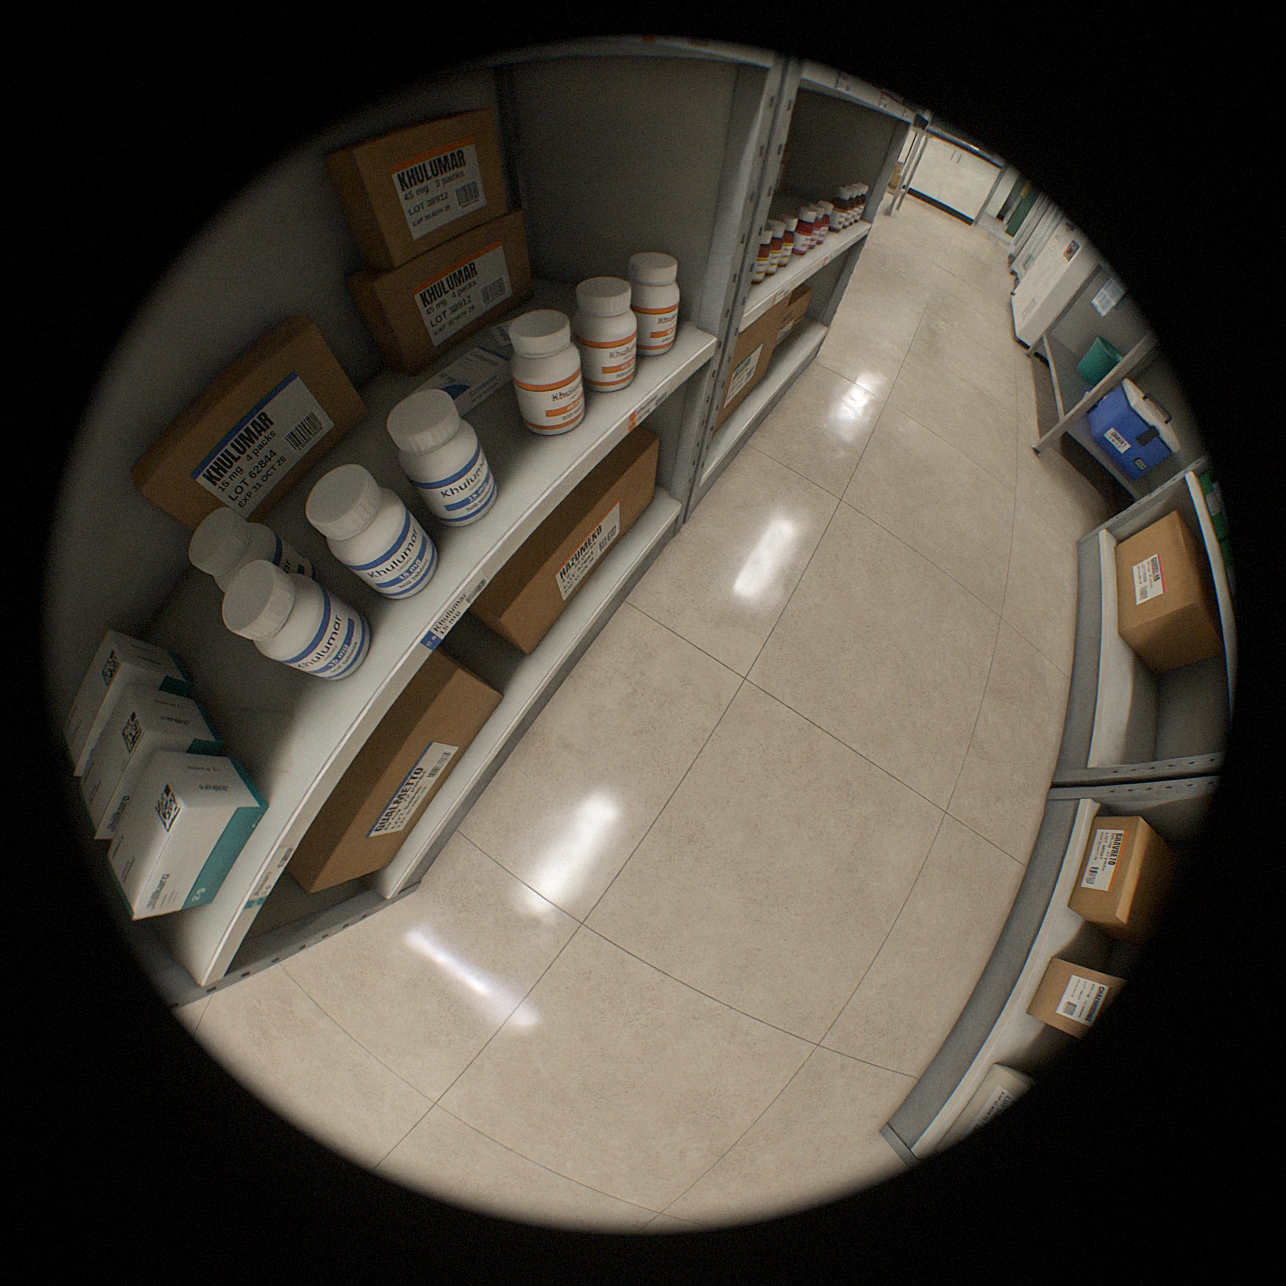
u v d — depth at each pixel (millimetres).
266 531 247
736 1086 548
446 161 237
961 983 607
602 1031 591
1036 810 741
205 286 182
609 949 652
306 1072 478
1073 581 982
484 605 524
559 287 482
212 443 243
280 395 278
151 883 149
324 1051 509
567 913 674
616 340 336
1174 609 579
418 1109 487
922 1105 459
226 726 267
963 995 595
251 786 247
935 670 857
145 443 213
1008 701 837
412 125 194
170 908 168
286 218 200
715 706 816
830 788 766
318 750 268
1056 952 501
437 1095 507
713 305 407
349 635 268
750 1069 562
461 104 224
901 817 745
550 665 688
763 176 272
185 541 302
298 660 232
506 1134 485
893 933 660
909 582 933
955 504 1038
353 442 372
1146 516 759
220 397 230
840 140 573
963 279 1834
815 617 888
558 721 795
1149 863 439
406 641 301
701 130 232
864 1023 590
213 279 184
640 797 753
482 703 593
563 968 635
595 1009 608
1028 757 788
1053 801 726
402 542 263
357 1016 555
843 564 938
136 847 153
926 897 684
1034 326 1394
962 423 1185
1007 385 1346
